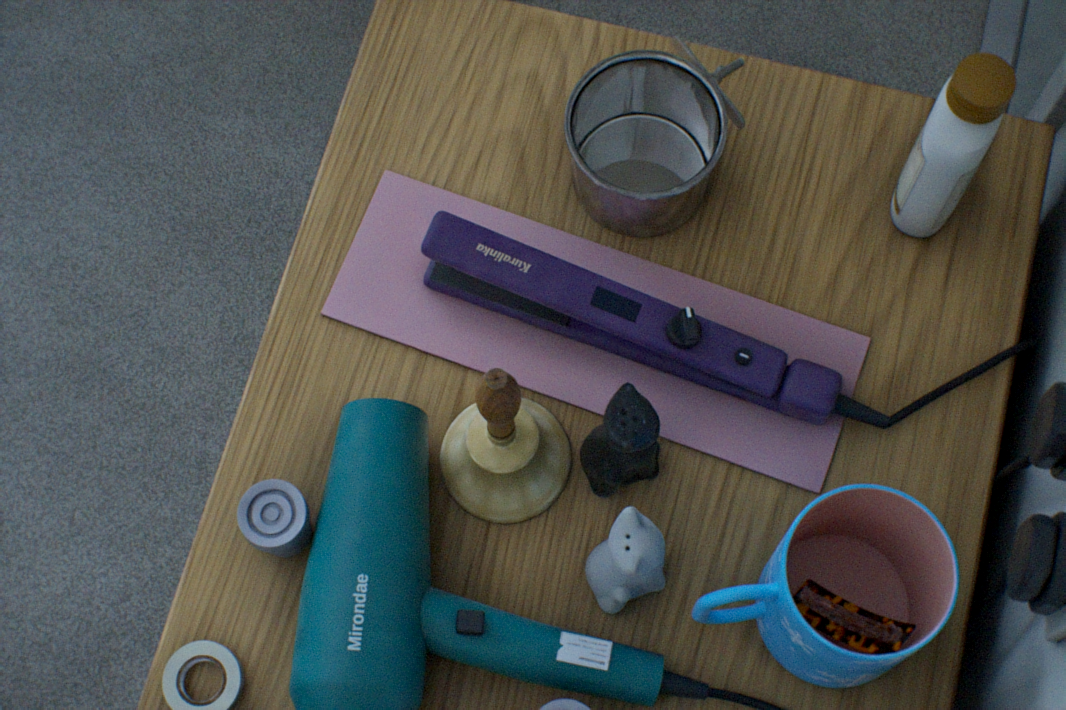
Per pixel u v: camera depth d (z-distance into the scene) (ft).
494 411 2.823
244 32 6.421
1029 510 3.184
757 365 3.188
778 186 3.450
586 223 3.428
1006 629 3.131
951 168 3.065
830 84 3.528
